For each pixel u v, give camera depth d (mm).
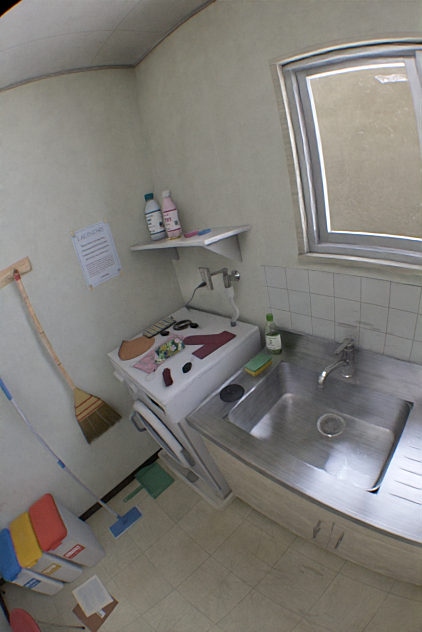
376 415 881
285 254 927
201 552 1032
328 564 901
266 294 1086
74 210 893
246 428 970
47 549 619
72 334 1041
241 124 717
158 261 1353
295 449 888
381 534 507
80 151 795
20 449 823
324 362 1025
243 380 1011
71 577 710
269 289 1061
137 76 784
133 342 1232
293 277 952
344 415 981
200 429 821
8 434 769
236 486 1103
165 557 994
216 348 1065
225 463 956
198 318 1343
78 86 592
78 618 477
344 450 844
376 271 740
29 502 824
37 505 822
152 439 1566
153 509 1272
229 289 1119
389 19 223
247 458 701
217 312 1394
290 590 808
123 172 1020
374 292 775
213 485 1220
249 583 864
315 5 278
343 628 562
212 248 930
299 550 1000
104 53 504
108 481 1305
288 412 1049
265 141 713
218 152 842
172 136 919
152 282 1356
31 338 863
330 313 930
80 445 1137
